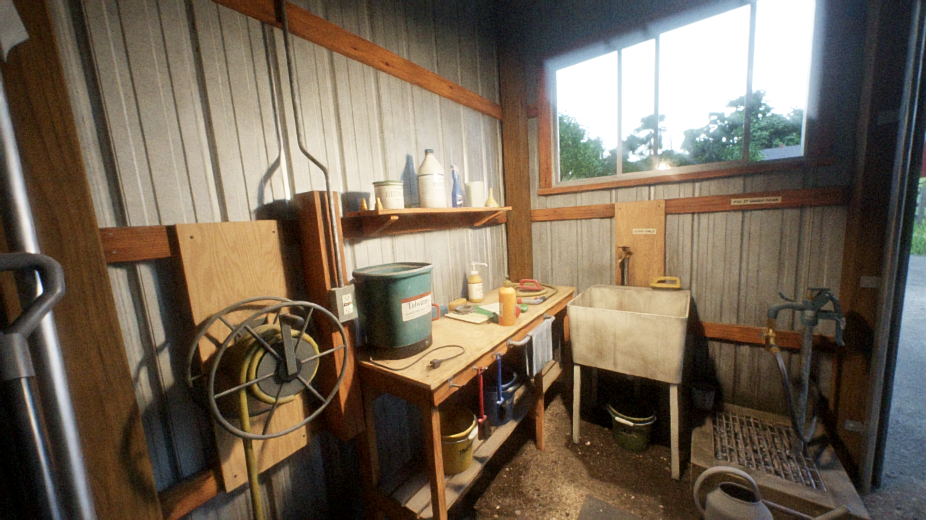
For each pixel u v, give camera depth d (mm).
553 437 1971
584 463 1752
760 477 1372
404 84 1621
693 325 1958
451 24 1909
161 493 904
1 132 551
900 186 1285
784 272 1717
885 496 1453
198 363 980
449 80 1849
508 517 1468
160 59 895
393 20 1559
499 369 1316
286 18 1098
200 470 983
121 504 729
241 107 1052
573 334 1779
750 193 1717
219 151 1008
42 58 625
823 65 1502
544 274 2520
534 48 2309
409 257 1686
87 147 791
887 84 1319
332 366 1172
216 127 999
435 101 1815
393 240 1596
